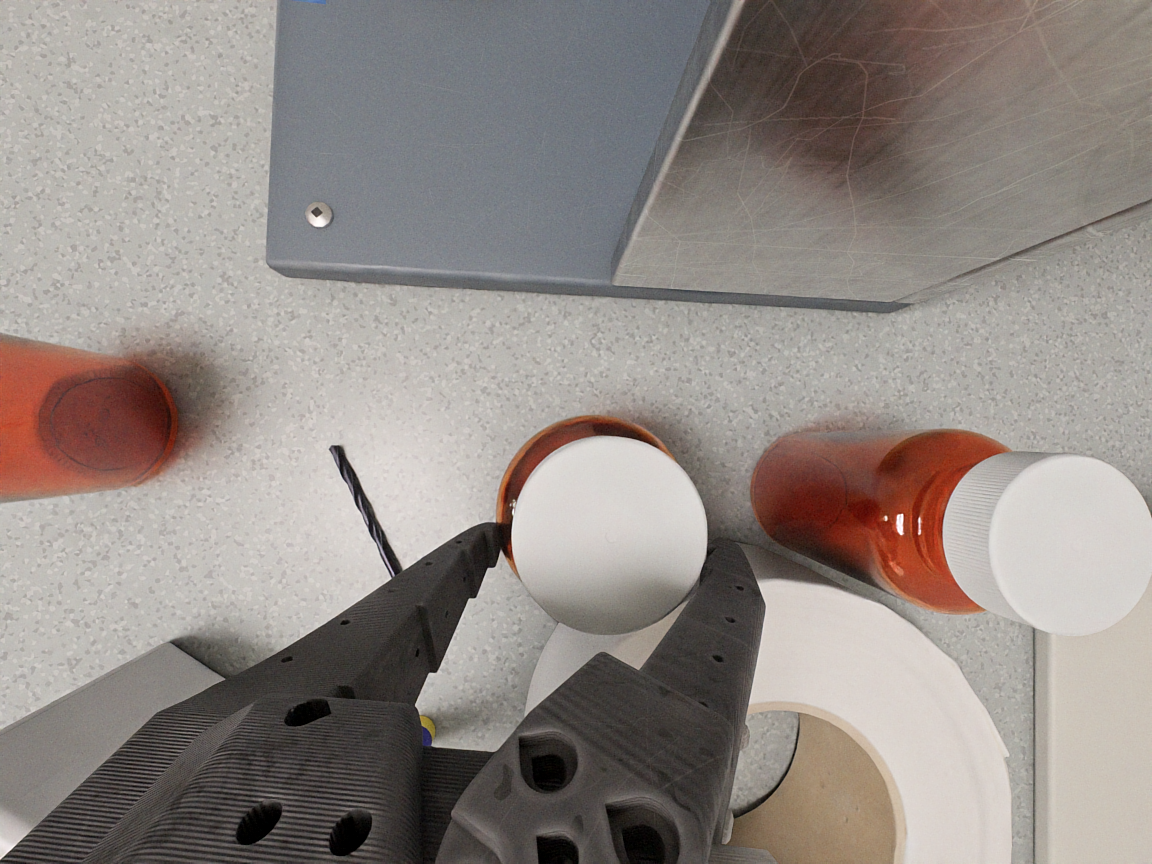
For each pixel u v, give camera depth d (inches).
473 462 6.96
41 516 6.43
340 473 6.66
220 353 6.68
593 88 6.68
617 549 3.32
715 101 3.00
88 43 6.62
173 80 6.71
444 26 6.51
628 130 6.71
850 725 5.20
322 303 6.82
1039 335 7.82
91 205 6.57
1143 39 2.48
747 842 6.64
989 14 2.36
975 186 3.87
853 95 2.92
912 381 7.60
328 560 6.75
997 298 7.77
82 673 6.43
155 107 6.68
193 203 6.69
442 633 3.47
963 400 7.67
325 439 6.78
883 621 5.26
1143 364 7.98
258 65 6.81
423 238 6.42
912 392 7.60
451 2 6.53
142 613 6.52
